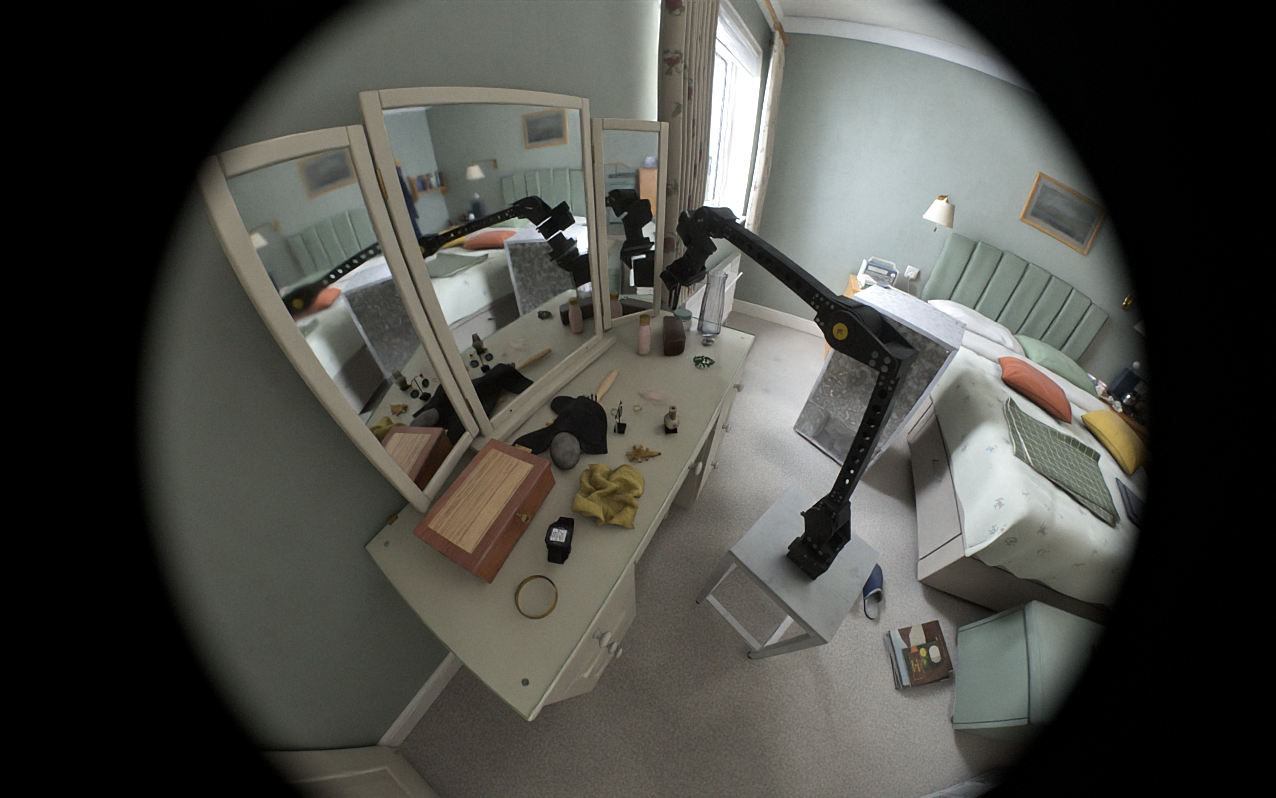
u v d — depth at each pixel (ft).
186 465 0.625
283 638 1.089
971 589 2.858
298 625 1.188
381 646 1.833
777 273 1.669
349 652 1.554
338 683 1.463
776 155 5.995
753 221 6.311
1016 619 1.981
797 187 6.254
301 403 1.085
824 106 4.762
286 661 1.094
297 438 1.102
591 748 2.379
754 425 5.761
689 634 3.276
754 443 5.439
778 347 7.830
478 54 1.047
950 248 5.017
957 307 5.138
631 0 1.525
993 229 4.314
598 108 1.941
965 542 2.716
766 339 8.105
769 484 4.812
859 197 5.667
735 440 5.488
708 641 3.211
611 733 2.500
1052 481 2.157
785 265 1.595
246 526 0.904
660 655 3.108
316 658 1.301
